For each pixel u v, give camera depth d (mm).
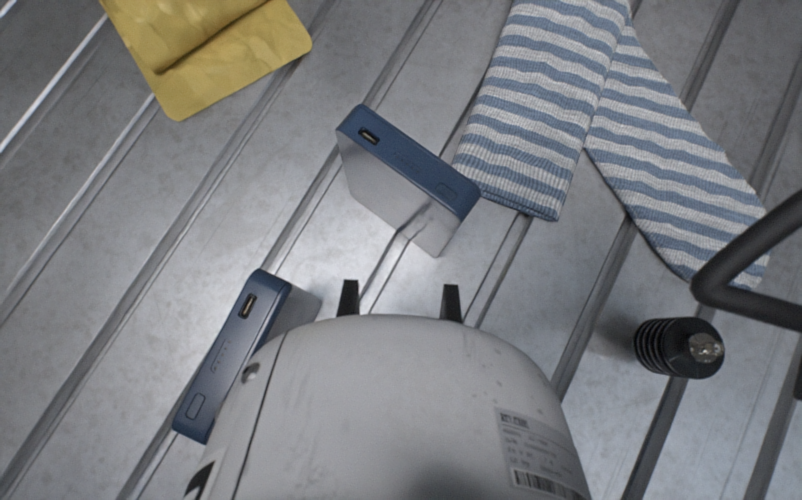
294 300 174
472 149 260
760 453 246
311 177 262
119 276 248
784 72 284
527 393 78
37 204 255
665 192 258
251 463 65
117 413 233
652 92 271
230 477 65
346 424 66
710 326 205
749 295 63
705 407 241
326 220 257
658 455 236
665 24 289
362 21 284
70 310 243
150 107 273
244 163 263
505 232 258
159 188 258
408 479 59
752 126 276
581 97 261
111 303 245
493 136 262
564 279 253
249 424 72
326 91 274
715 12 292
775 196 267
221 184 260
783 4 294
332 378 74
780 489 234
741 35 289
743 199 258
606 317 250
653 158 262
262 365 84
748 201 258
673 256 250
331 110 271
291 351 83
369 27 283
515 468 64
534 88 264
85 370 246
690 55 285
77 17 280
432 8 301
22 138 270
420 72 278
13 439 229
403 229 243
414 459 61
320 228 256
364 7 286
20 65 272
